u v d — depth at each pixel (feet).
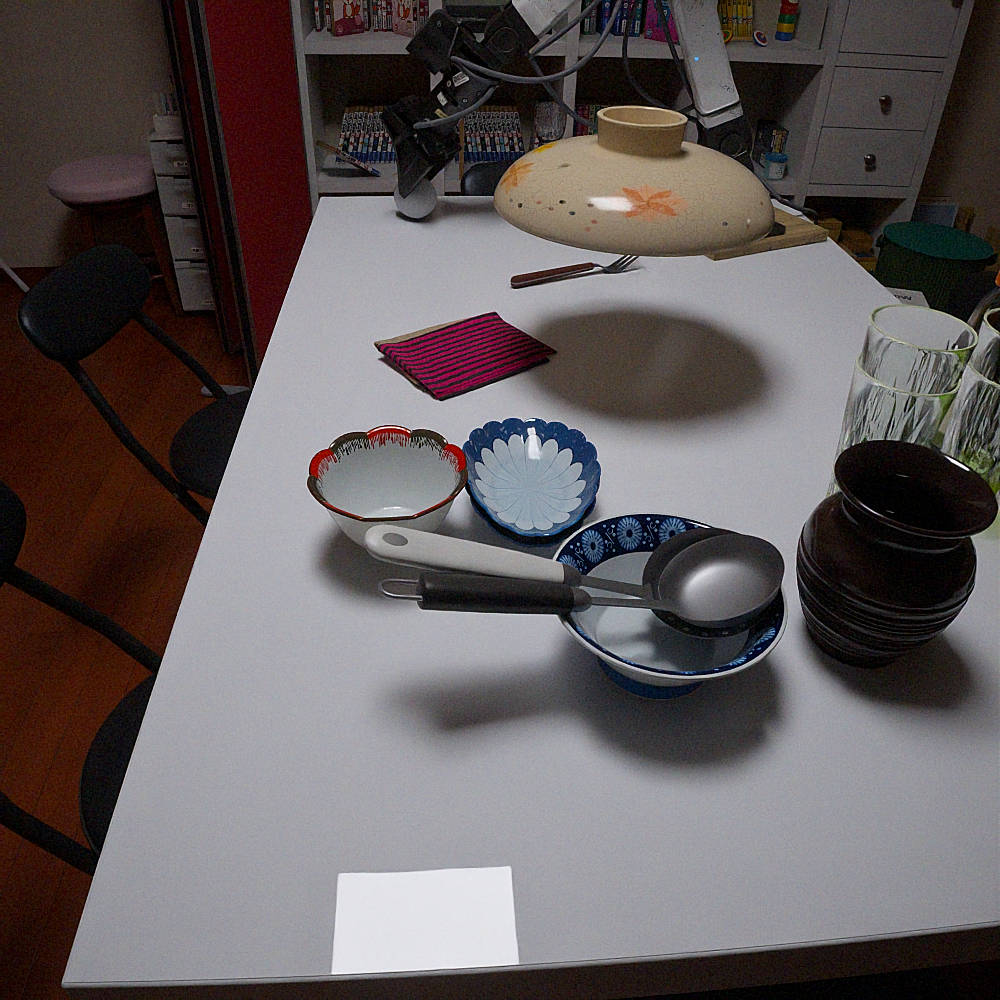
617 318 3.196
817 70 7.502
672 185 2.253
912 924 1.329
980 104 8.621
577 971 1.288
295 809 1.485
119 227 8.825
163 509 5.822
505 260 3.657
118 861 1.390
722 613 1.663
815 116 7.655
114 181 7.326
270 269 6.802
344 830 1.454
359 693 1.704
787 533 2.158
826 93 7.529
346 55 7.918
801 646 1.835
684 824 1.478
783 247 3.876
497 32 3.429
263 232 6.569
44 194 8.536
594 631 1.754
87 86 7.927
